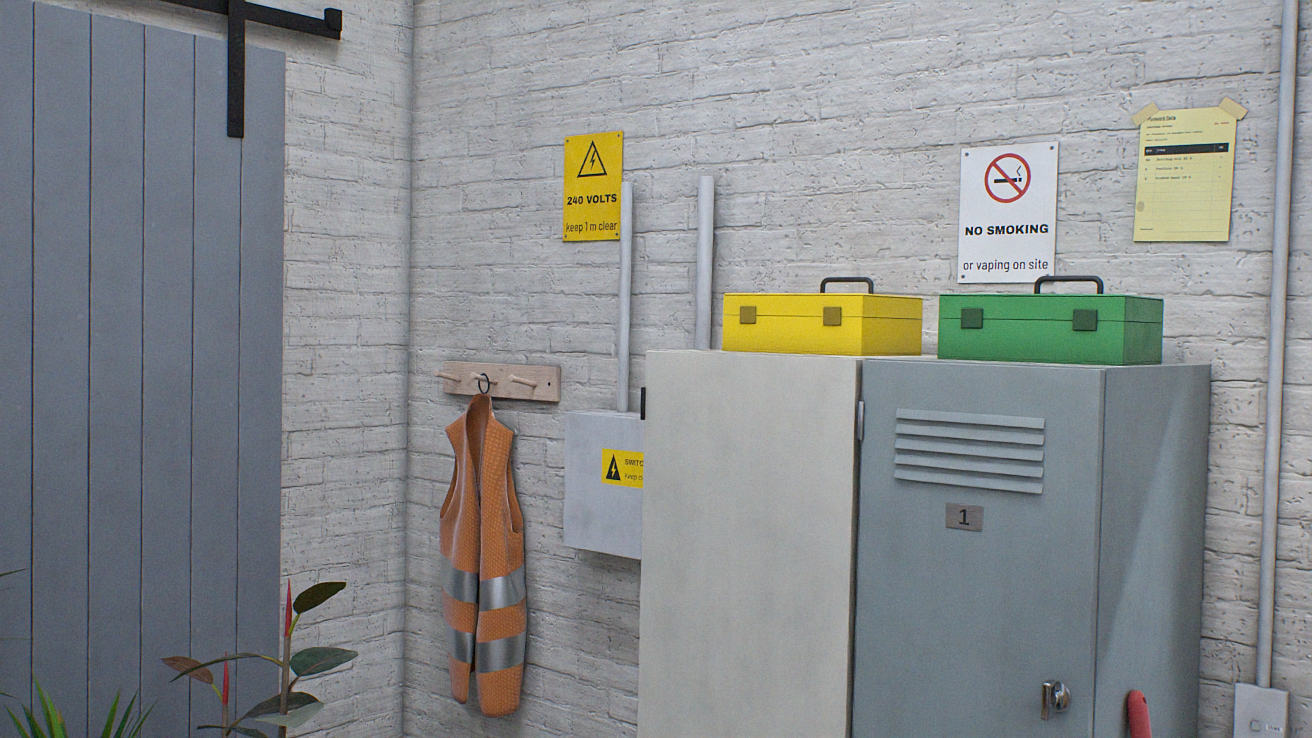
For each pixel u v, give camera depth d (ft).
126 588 8.788
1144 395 5.818
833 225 8.043
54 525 8.391
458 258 10.377
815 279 8.137
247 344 9.424
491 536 9.704
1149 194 6.753
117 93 8.594
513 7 9.911
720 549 6.760
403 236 10.725
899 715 6.074
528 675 9.915
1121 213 6.860
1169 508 6.144
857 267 7.934
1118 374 5.561
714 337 8.675
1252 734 6.390
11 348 8.135
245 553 9.484
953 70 7.489
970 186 7.416
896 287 7.758
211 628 9.296
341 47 10.175
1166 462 6.083
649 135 9.026
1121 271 6.865
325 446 10.218
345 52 10.206
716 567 6.780
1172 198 6.677
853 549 6.258
